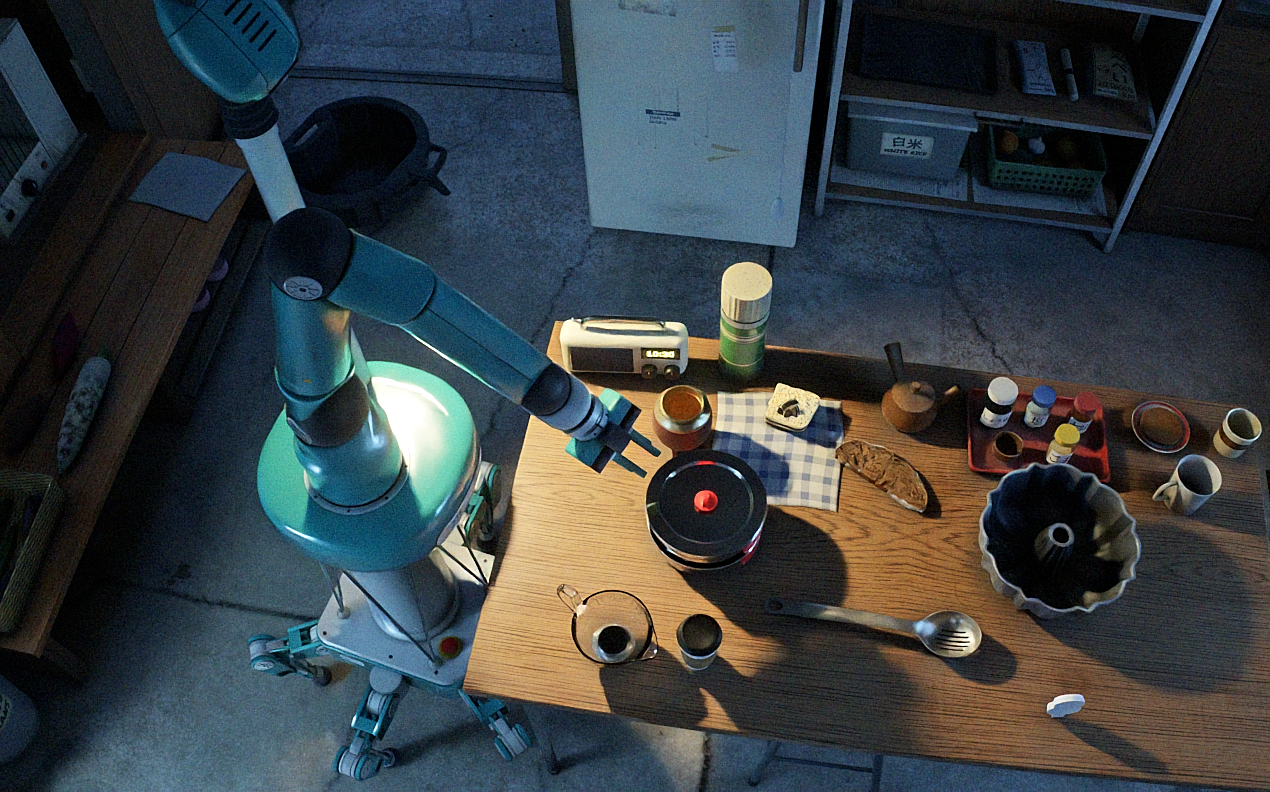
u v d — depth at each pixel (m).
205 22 1.132
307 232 1.177
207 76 1.160
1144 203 2.890
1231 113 2.582
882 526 1.773
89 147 2.970
